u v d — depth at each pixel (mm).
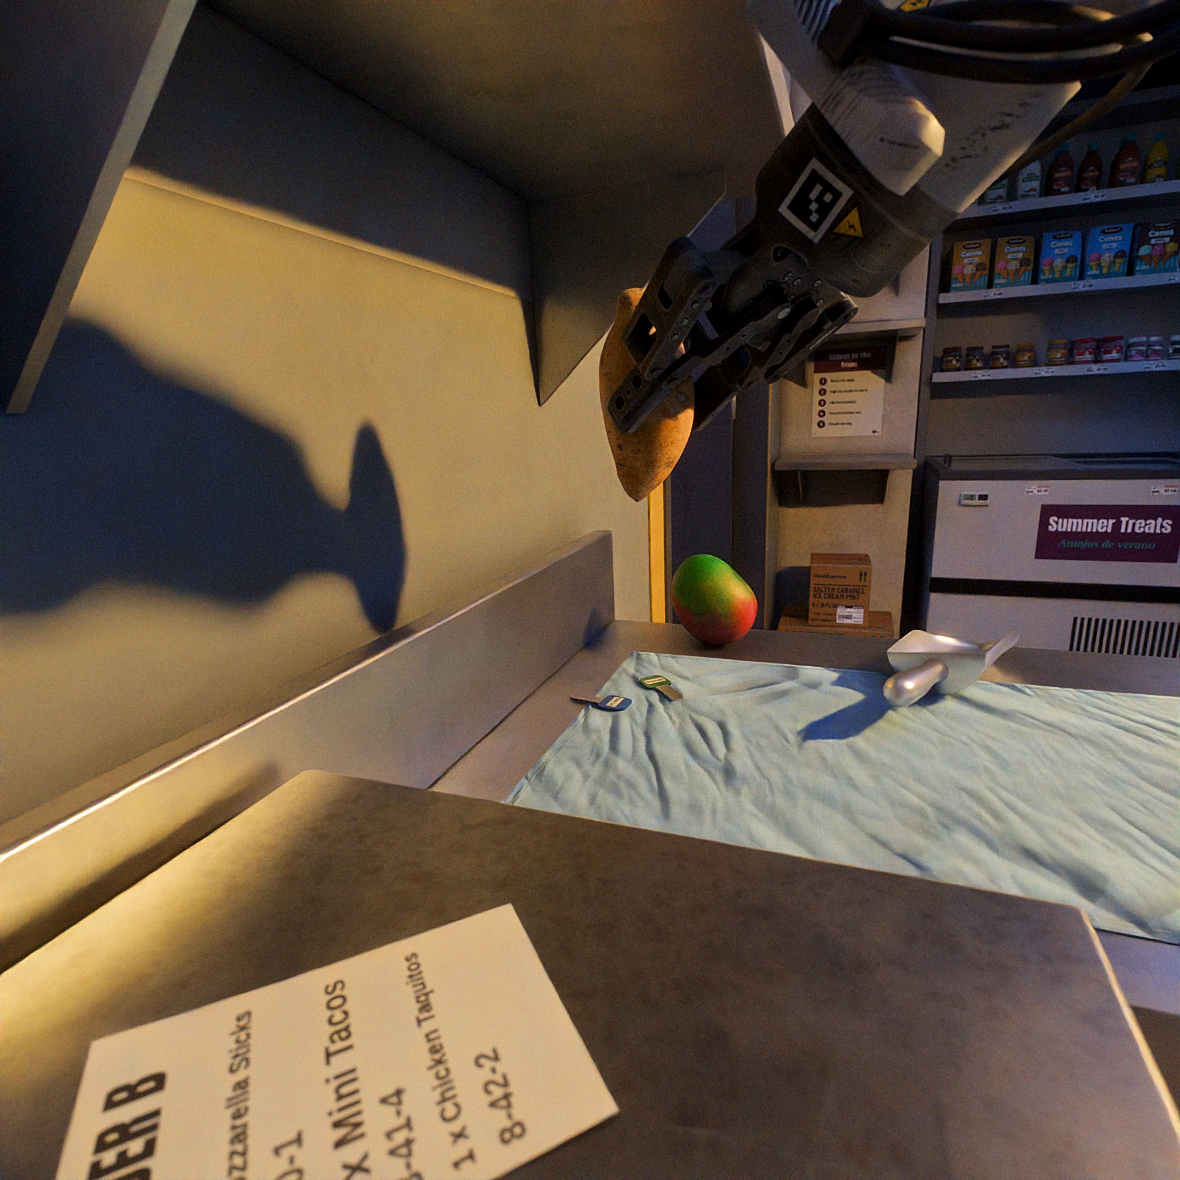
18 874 210
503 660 505
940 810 375
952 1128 143
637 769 431
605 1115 147
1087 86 2699
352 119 385
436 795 279
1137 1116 144
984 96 228
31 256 210
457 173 486
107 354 266
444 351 482
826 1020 170
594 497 782
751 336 322
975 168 247
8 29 191
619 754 451
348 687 347
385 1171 139
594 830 251
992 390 3050
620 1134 145
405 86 373
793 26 222
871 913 204
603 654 641
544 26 322
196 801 268
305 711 320
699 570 626
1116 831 349
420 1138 145
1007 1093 150
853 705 509
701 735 472
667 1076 157
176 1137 147
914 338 2519
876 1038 164
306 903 219
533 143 459
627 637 687
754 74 377
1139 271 2562
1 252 214
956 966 184
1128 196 2496
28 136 198
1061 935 193
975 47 191
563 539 702
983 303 2933
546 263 594
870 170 215
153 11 174
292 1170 140
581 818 259
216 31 303
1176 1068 177
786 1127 145
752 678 567
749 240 287
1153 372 2836
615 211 563
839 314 358
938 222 266
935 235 276
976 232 2923
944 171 246
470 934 202
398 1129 147
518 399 592
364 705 360
